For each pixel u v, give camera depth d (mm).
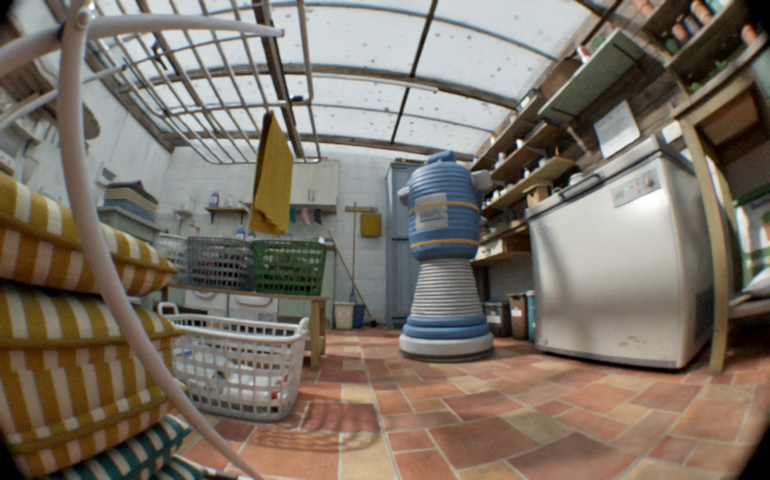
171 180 3496
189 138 3205
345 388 945
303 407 724
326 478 369
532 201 1726
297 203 3337
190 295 2664
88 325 110
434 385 974
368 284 3535
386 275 3523
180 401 150
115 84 1872
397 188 3346
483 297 3274
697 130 448
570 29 1405
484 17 1562
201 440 401
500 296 2866
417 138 3403
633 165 721
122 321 107
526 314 1773
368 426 622
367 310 3275
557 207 1207
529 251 2092
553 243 1237
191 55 1884
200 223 3408
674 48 546
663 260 576
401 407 761
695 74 521
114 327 139
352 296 3226
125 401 129
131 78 1918
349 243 3627
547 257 1281
